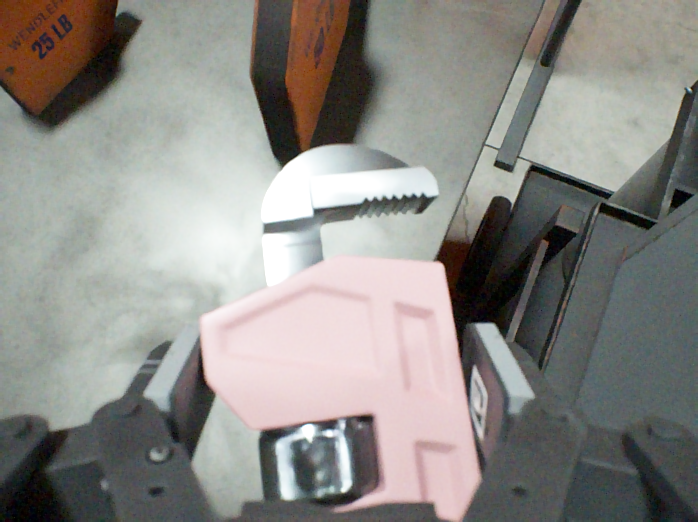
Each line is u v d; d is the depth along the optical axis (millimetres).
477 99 280
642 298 429
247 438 231
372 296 145
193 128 278
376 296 145
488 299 851
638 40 1341
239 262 256
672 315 367
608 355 449
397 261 147
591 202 1067
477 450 932
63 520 106
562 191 1075
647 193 714
